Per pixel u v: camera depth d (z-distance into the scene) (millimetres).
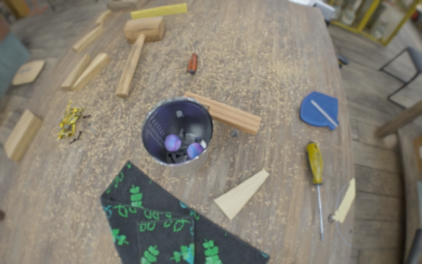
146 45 559
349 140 409
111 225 321
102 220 344
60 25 2177
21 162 396
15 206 343
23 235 313
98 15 686
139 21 533
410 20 2547
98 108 460
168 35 576
